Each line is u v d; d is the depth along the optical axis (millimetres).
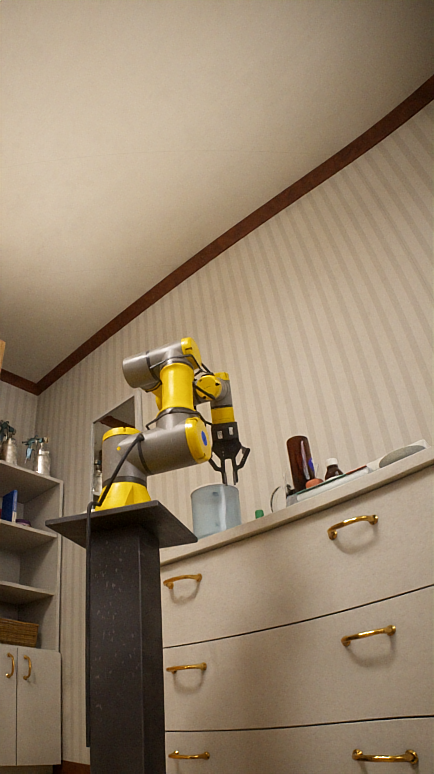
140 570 872
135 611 838
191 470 1974
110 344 2766
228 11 1357
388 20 1395
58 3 1334
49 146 1788
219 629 1111
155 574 932
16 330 2791
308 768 810
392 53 1461
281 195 1982
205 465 1924
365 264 1589
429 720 689
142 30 1397
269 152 1803
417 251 1426
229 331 2053
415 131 1553
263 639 1011
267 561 1077
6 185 1946
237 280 2112
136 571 872
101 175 1929
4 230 2168
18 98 1588
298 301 1800
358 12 1374
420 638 750
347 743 775
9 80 1524
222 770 949
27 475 2545
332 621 902
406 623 781
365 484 928
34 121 1680
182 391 1043
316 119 1652
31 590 2272
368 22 1394
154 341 2449
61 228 2180
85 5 1339
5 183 1936
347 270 1649
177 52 1456
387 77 1516
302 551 1016
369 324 1519
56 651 2206
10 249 2274
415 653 747
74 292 2550
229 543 1180
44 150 1803
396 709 734
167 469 993
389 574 843
